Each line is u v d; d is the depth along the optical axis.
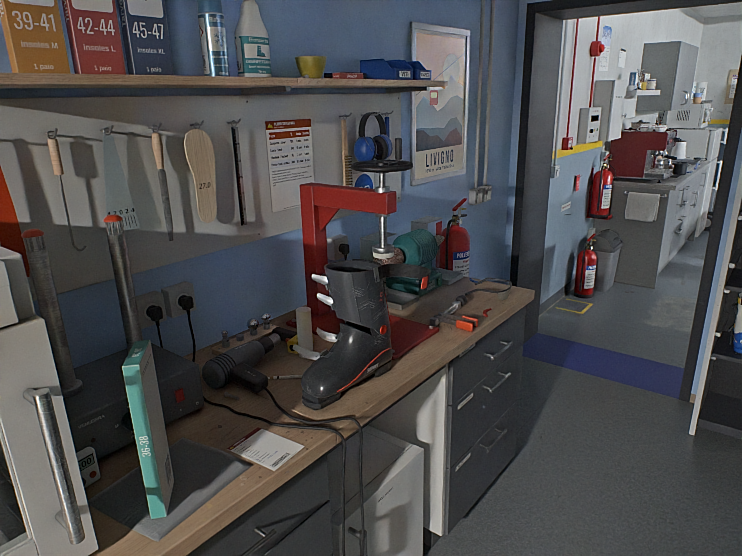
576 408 2.972
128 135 1.397
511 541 2.095
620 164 4.701
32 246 1.093
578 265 4.534
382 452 1.820
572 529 2.145
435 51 2.435
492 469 2.239
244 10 1.472
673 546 2.051
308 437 1.250
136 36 1.248
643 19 5.019
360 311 1.376
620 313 4.240
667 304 4.397
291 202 1.892
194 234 1.608
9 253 0.777
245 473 1.134
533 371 3.383
